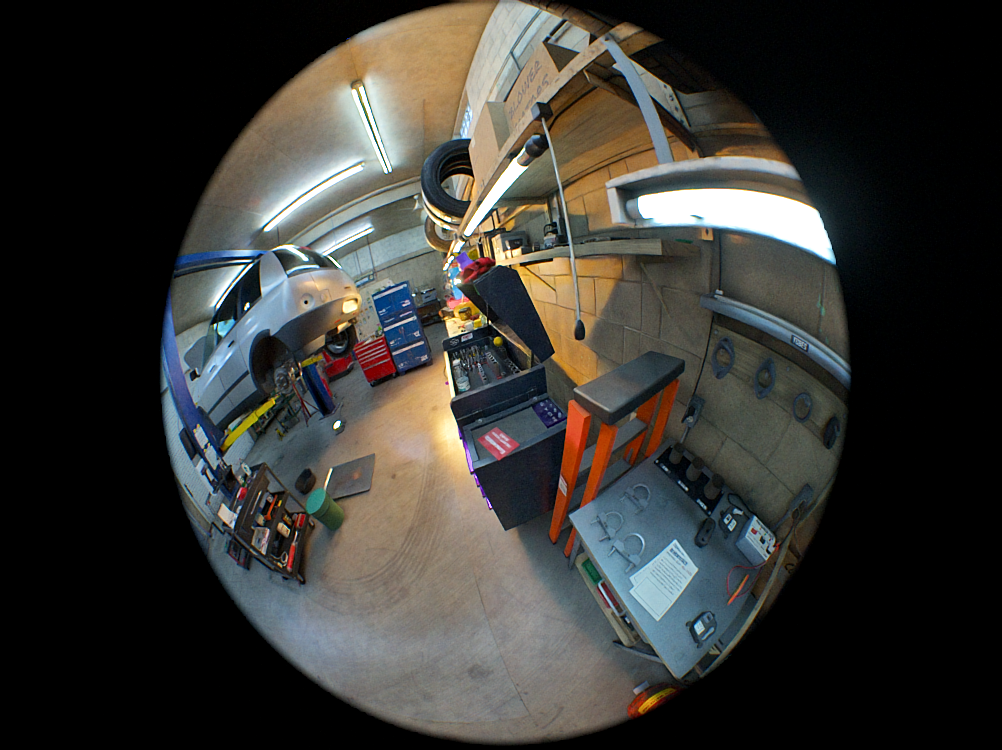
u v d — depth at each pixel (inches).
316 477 72.26
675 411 25.93
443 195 44.52
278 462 81.70
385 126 48.90
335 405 142.20
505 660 17.53
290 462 82.27
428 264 298.79
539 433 29.19
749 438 12.35
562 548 41.84
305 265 70.19
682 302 20.25
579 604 27.57
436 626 25.44
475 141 23.89
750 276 9.27
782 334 5.61
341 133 35.53
